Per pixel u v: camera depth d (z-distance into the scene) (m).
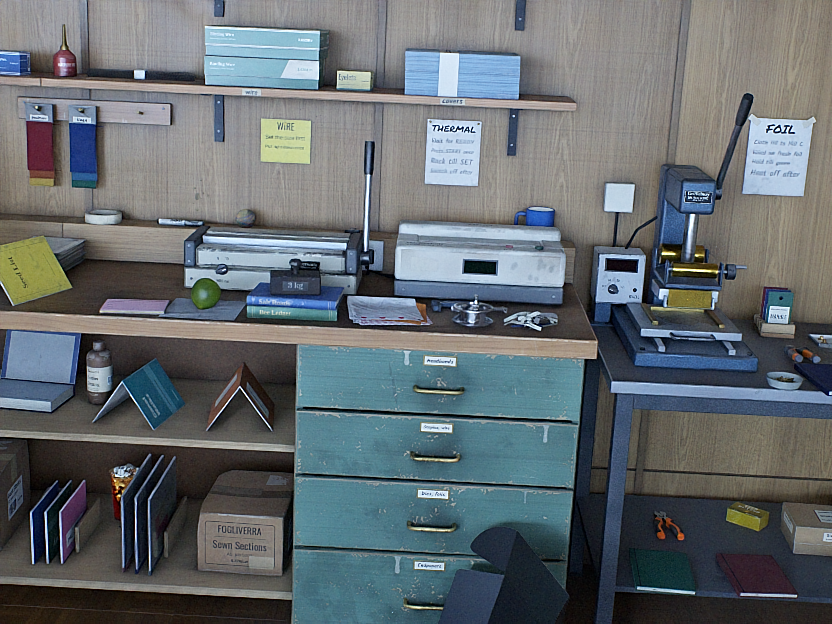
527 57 3.204
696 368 2.833
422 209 3.322
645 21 3.169
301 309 2.738
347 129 3.271
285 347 3.389
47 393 3.152
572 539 3.462
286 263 2.952
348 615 2.912
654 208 3.299
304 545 2.868
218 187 3.325
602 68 3.205
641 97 3.221
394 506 2.832
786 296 3.145
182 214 3.349
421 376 2.745
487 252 2.935
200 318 2.714
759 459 3.480
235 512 3.045
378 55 3.211
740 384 2.739
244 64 3.032
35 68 3.257
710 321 2.996
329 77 3.236
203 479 3.504
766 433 3.459
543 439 2.775
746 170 3.258
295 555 2.875
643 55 3.192
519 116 3.246
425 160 3.286
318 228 3.346
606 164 3.272
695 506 3.392
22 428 2.980
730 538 3.193
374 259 3.225
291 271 2.807
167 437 2.963
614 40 3.185
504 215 3.318
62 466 3.509
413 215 3.327
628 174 3.277
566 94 3.226
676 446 3.479
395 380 2.750
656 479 3.507
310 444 2.799
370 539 2.857
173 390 3.186
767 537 3.210
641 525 3.250
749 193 3.273
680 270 2.890
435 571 2.873
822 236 3.303
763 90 3.206
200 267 2.965
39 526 3.092
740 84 3.203
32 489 3.531
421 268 2.950
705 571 2.997
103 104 3.253
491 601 2.743
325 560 2.875
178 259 3.253
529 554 2.628
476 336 2.685
